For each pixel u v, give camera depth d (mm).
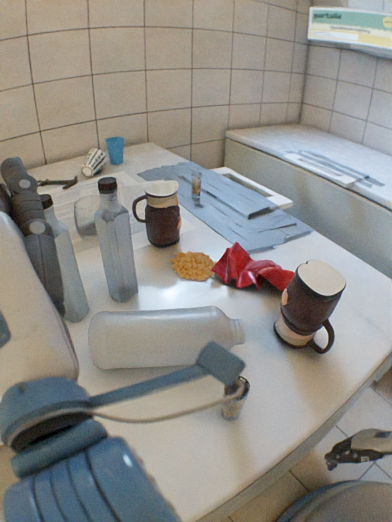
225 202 863
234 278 614
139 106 1304
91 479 117
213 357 173
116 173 1066
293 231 763
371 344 471
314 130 1764
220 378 167
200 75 1379
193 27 1214
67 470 124
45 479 119
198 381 426
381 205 1020
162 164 1140
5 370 158
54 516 99
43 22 880
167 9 1103
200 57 1323
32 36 889
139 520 105
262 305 553
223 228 764
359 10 1032
